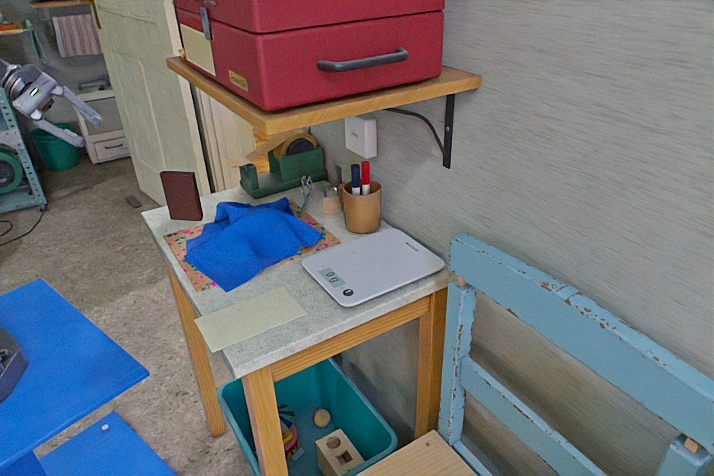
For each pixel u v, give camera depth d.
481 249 0.744
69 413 0.909
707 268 0.579
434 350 1.035
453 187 0.915
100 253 2.456
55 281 2.268
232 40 0.647
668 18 0.536
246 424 1.520
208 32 0.698
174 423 1.595
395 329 1.269
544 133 0.713
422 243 1.053
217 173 2.298
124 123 2.799
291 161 1.242
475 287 0.775
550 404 0.869
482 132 0.814
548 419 0.885
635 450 0.744
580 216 0.703
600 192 0.666
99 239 2.568
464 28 0.780
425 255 0.969
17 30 2.540
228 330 0.829
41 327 1.111
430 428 1.156
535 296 0.672
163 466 1.452
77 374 0.989
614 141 0.628
